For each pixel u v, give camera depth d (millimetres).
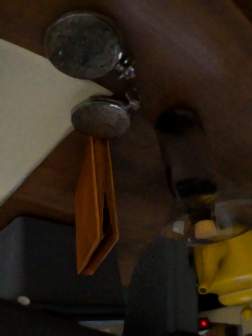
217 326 2842
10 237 369
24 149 248
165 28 141
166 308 92
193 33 143
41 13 131
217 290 442
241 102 196
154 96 196
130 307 124
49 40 140
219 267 416
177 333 84
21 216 367
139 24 140
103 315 365
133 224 424
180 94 193
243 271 388
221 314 946
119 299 403
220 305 948
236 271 394
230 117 213
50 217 387
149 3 126
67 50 143
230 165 282
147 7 128
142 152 261
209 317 987
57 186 312
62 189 319
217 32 140
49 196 332
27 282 329
